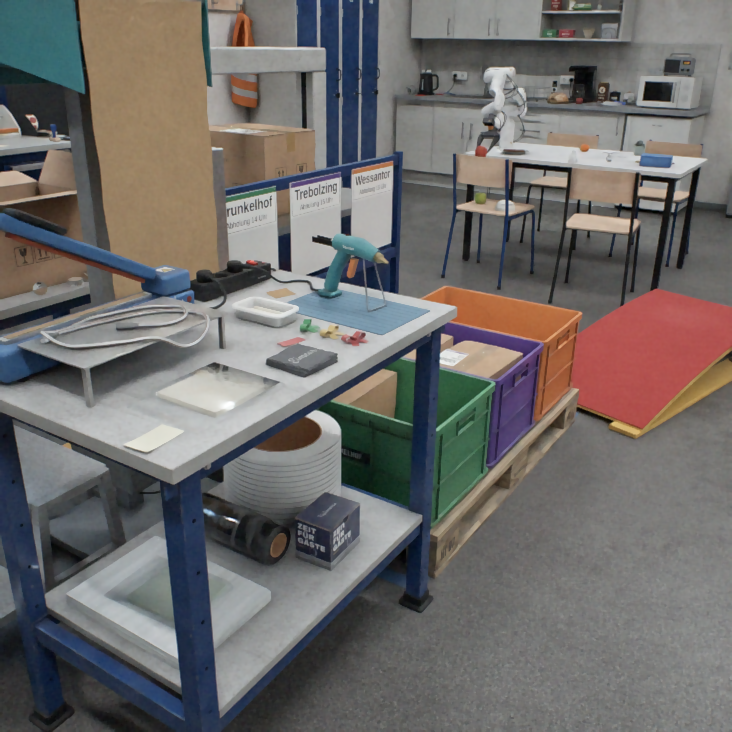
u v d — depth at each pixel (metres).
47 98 5.117
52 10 1.633
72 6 1.597
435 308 1.781
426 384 1.822
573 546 2.342
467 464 2.295
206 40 1.929
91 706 1.753
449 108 7.771
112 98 1.730
